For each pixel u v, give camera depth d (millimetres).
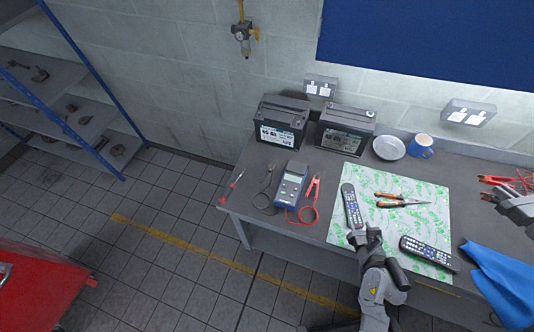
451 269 874
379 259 752
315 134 1285
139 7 1157
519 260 897
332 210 1051
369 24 593
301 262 1634
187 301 1695
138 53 1424
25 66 1701
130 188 2235
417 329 1520
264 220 1048
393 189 1082
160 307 1684
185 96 1595
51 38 1616
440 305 1448
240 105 1471
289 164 1122
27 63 1758
